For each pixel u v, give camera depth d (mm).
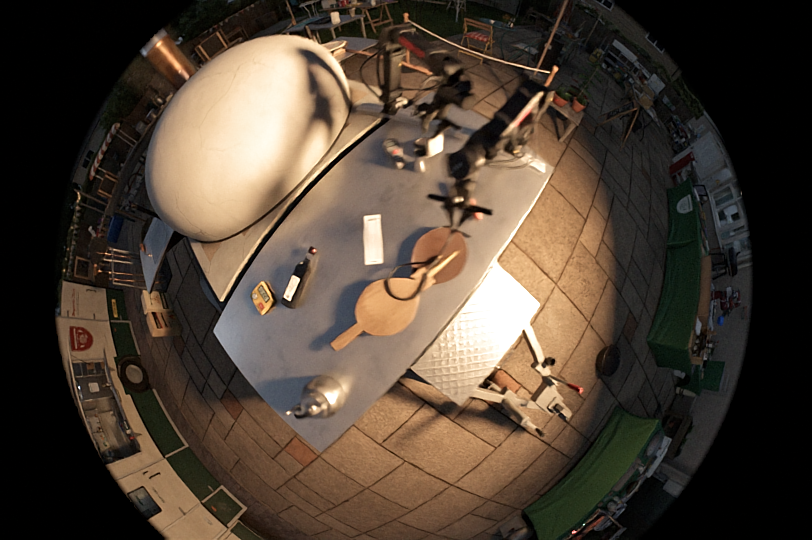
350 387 666
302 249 729
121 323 1531
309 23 1322
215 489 1250
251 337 698
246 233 753
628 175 1769
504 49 2177
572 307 1619
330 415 568
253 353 690
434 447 1526
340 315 696
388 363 672
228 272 737
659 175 1763
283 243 736
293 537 1298
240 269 749
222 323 710
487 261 698
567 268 1664
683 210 1232
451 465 1489
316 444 639
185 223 539
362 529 1367
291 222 744
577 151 1822
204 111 326
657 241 1630
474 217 718
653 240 1636
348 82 849
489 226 712
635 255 1633
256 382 676
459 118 779
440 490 1447
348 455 1538
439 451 1518
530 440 1477
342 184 754
